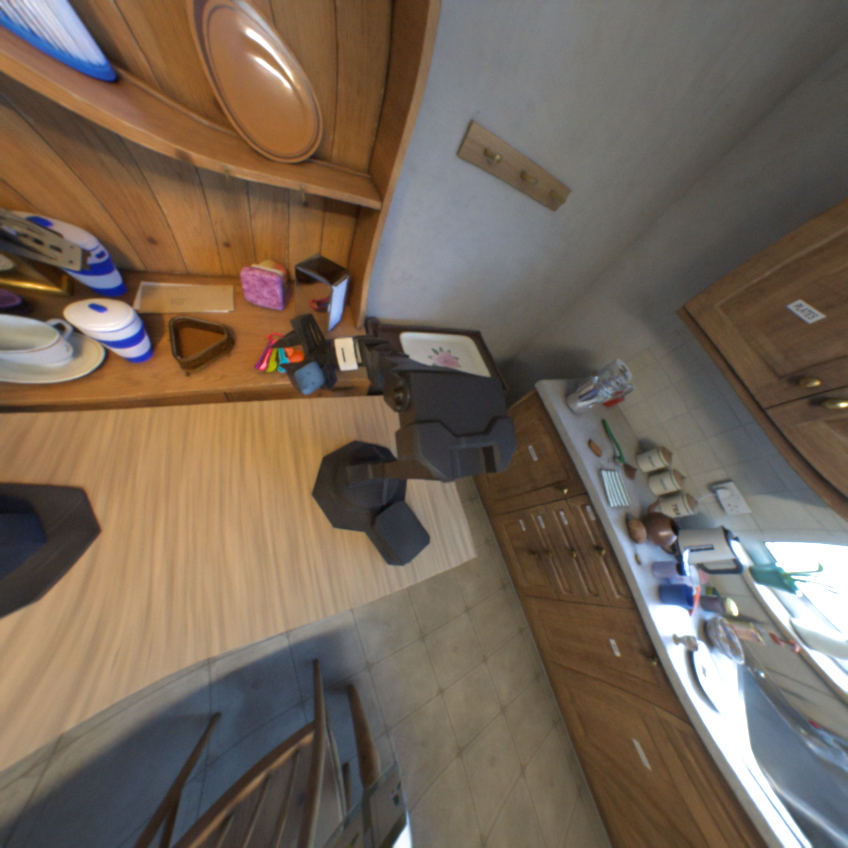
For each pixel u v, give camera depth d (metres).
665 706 0.764
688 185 0.890
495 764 1.042
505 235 0.920
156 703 0.740
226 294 0.645
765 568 0.879
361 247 0.669
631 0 0.470
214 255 0.608
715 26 0.550
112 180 0.428
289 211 0.589
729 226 0.837
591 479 0.933
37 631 0.283
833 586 0.801
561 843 1.029
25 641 0.279
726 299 0.709
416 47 0.329
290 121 0.412
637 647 0.840
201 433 0.461
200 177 0.459
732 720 0.710
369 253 0.619
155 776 0.699
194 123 0.371
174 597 0.339
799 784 0.829
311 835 0.370
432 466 0.169
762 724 0.853
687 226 0.941
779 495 0.820
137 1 0.331
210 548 0.390
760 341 0.658
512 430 0.211
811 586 0.818
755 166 0.778
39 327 0.392
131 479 0.376
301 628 1.011
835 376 0.565
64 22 0.298
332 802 0.558
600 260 1.202
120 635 0.301
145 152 0.412
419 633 1.202
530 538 1.286
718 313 0.731
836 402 0.554
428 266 0.953
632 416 1.293
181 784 0.603
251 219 0.570
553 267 1.162
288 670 0.919
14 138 0.388
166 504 0.386
